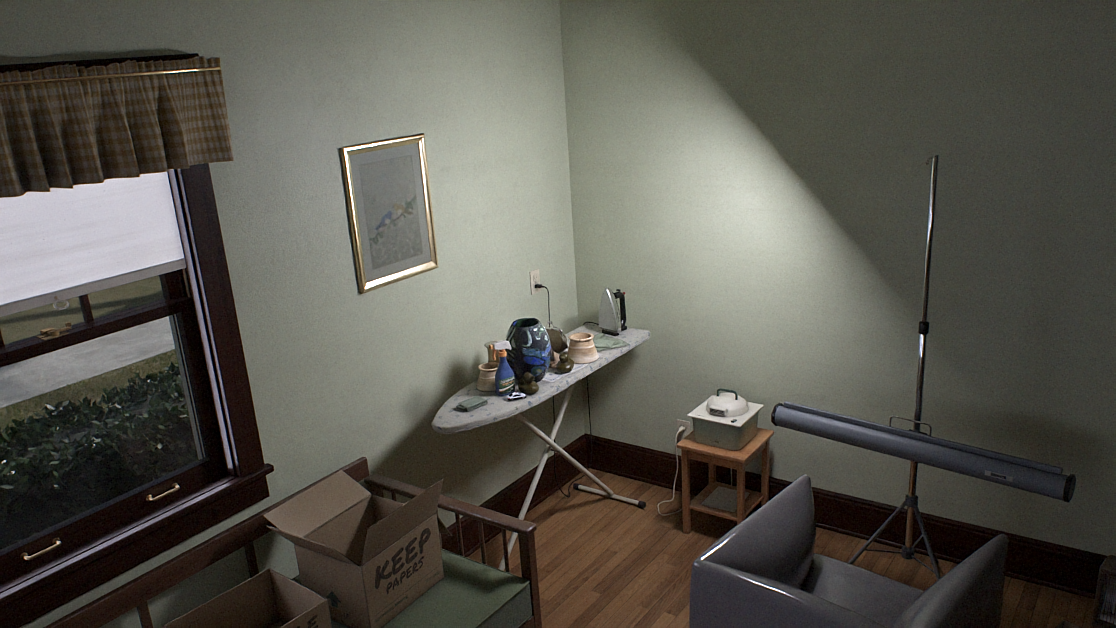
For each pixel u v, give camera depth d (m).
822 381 3.934
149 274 2.669
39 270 2.413
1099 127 3.066
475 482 4.086
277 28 2.907
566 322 4.523
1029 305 3.361
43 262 2.418
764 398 4.124
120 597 2.657
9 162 2.220
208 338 2.854
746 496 4.145
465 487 4.031
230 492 2.955
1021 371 3.447
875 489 3.942
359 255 3.304
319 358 3.236
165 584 2.776
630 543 4.100
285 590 2.822
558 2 4.114
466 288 3.853
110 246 2.564
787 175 3.747
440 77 3.551
